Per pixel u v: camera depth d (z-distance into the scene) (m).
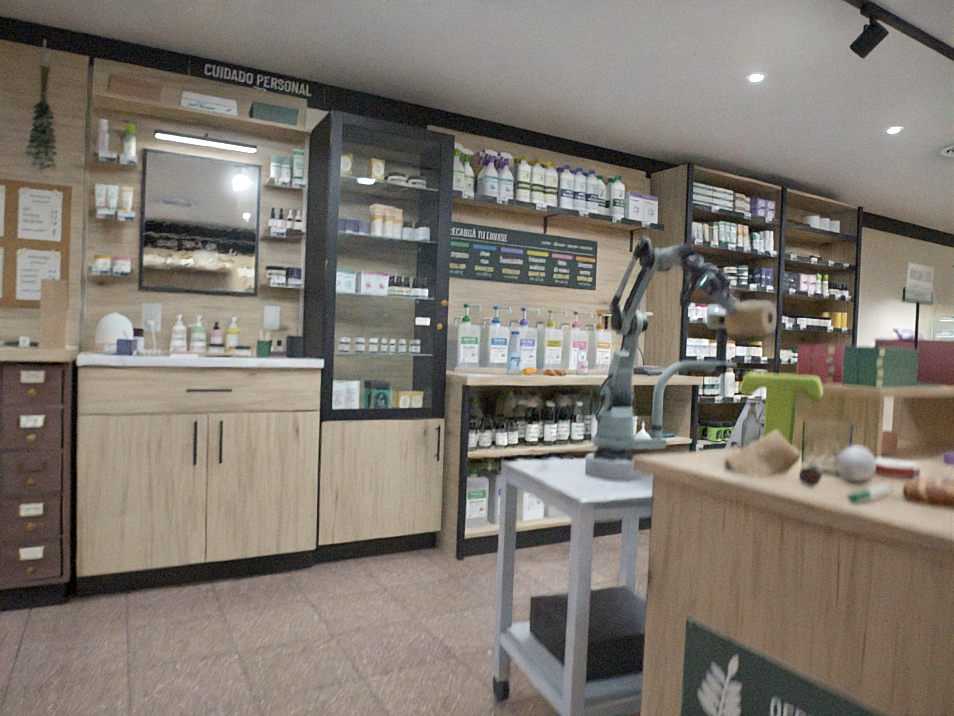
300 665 1.970
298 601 2.449
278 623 2.253
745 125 3.457
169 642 2.070
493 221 3.592
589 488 1.520
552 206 3.537
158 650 2.013
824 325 4.731
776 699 1.055
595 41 2.566
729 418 4.460
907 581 0.885
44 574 2.235
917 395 1.377
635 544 1.948
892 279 5.665
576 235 3.878
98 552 2.344
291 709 1.731
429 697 1.823
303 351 2.786
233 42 2.679
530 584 2.721
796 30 2.386
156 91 2.608
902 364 1.402
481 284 3.572
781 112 3.237
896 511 0.932
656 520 1.313
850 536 0.959
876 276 5.534
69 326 2.621
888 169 4.129
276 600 2.448
